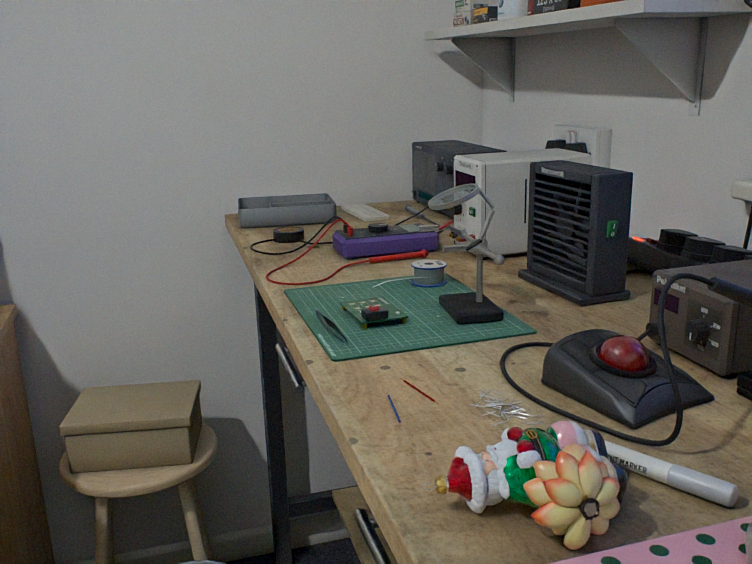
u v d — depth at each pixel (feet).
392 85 5.667
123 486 4.688
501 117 5.623
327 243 4.420
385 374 2.537
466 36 4.956
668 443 1.946
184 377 5.808
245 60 5.319
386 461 1.975
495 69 5.326
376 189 5.848
